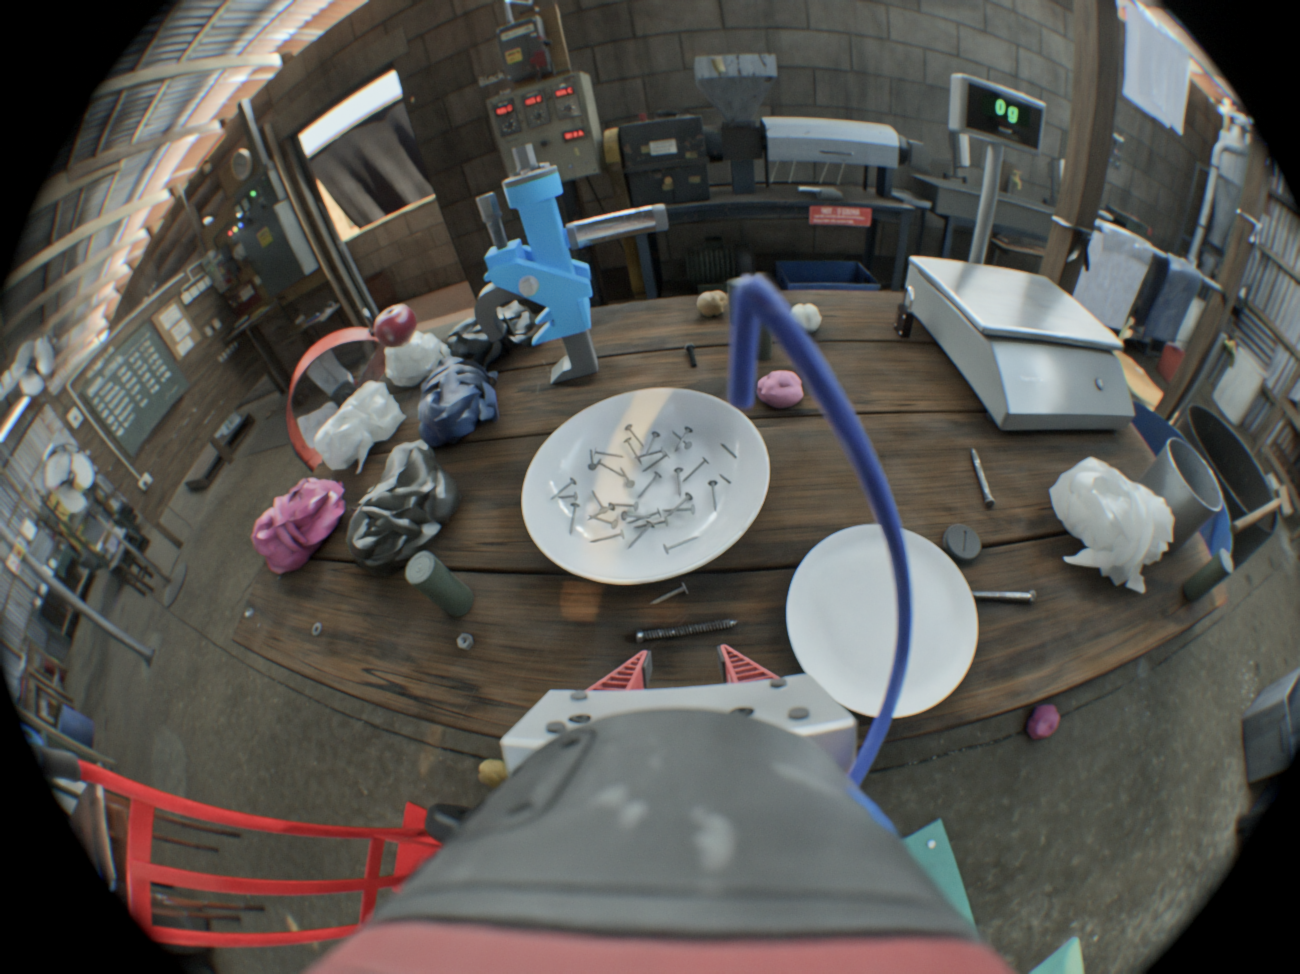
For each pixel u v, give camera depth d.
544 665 0.303
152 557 1.739
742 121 1.307
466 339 0.579
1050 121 1.079
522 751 0.087
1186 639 0.570
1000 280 0.447
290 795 0.741
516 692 0.289
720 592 0.327
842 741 0.083
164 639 1.163
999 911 0.375
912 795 0.686
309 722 0.944
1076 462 0.338
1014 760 0.648
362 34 0.941
